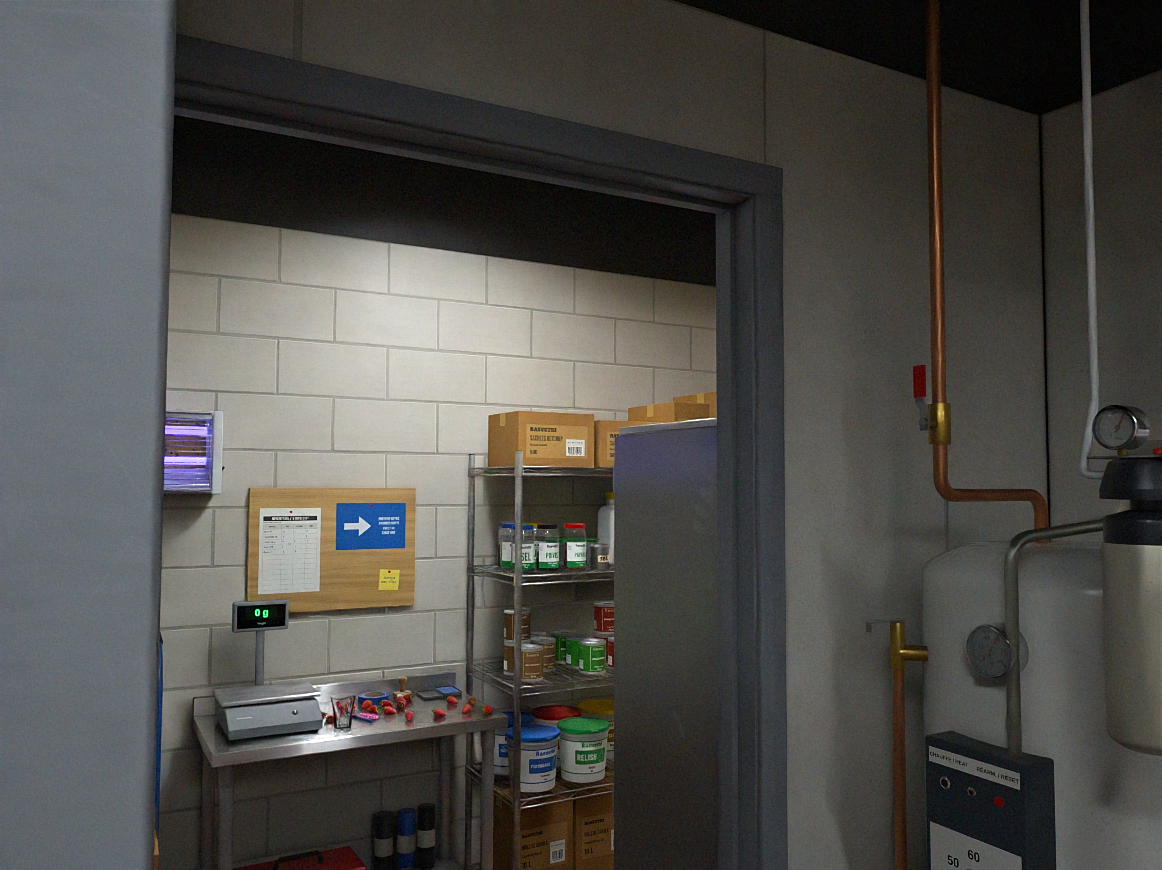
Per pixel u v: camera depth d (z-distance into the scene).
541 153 1.347
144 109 0.104
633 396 3.958
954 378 1.765
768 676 1.495
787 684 1.530
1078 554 1.327
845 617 1.600
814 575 1.569
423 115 1.247
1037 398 1.886
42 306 0.098
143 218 0.104
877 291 1.673
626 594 1.954
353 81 1.200
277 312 3.245
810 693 1.553
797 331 1.575
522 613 3.330
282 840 3.176
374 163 3.441
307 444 3.276
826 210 1.621
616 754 1.975
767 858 1.479
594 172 1.417
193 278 3.116
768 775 1.486
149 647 0.102
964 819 1.309
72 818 0.098
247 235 3.208
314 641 3.257
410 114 1.239
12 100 0.097
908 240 1.719
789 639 1.536
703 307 4.161
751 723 1.500
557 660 3.542
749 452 1.524
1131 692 1.006
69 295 0.100
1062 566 1.292
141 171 0.104
